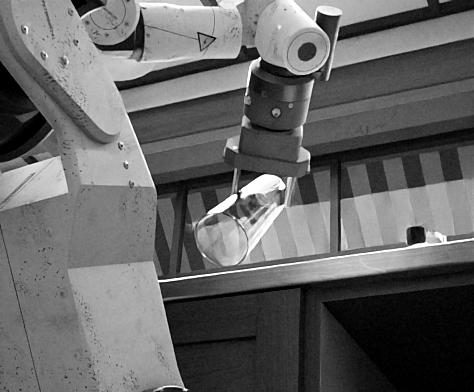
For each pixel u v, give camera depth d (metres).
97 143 0.654
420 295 1.038
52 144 4.494
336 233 4.214
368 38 4.166
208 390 1.066
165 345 0.720
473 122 4.147
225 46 1.123
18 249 0.655
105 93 0.660
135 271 0.706
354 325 1.131
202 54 1.124
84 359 0.635
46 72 0.606
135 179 0.686
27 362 0.660
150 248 0.722
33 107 0.632
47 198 0.638
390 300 1.055
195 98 4.445
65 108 0.626
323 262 1.072
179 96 4.490
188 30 1.098
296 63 1.134
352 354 1.159
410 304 1.062
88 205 0.640
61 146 0.629
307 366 1.039
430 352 1.200
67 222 0.632
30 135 0.669
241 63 4.423
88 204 0.639
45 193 0.652
